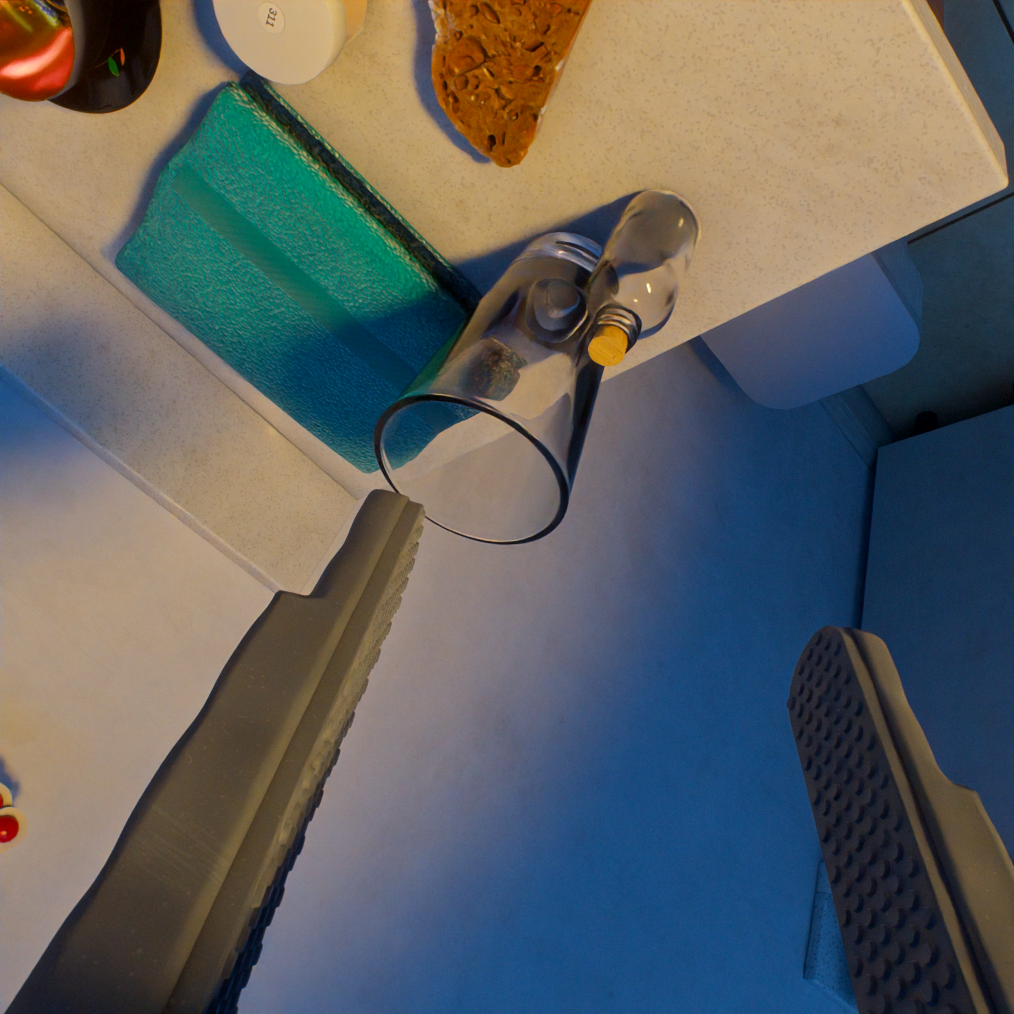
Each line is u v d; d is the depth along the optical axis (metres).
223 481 0.589
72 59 0.412
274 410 0.615
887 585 1.235
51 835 0.471
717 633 0.992
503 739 0.722
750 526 1.116
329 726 0.111
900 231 0.365
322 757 0.110
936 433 1.379
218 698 0.108
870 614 1.220
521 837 0.706
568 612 0.823
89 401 0.539
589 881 0.745
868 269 0.901
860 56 0.320
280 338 0.494
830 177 0.358
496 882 0.676
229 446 0.599
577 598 0.838
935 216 0.355
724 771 0.927
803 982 0.921
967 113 0.321
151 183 0.493
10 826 0.418
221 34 0.406
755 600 1.072
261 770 0.100
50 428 0.535
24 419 0.525
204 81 0.429
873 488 1.440
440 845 0.650
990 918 0.110
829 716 0.158
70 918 0.079
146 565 0.554
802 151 0.355
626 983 0.741
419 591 0.703
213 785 0.096
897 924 0.116
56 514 0.523
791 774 1.018
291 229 0.431
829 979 0.928
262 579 0.597
